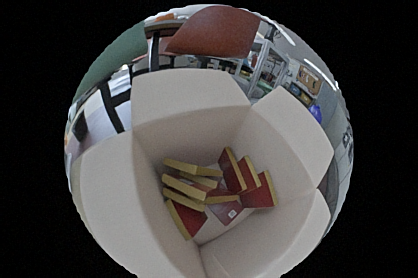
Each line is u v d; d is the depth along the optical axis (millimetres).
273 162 242
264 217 230
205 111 194
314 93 1259
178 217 178
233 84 249
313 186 127
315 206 82
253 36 191
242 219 330
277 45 1978
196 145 277
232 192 321
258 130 260
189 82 192
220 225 308
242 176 314
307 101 1519
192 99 182
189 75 199
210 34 179
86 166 62
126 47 71
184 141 237
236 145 373
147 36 226
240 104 230
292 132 185
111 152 96
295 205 152
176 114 165
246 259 85
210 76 224
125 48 71
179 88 178
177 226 170
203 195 170
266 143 249
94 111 593
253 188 260
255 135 277
